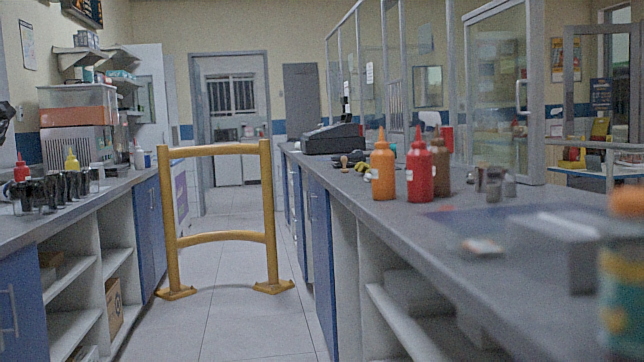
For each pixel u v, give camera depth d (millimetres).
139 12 6825
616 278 490
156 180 4116
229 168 10335
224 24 6974
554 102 7669
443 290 889
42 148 3411
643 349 476
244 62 10657
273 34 7067
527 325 635
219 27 6970
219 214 7329
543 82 1722
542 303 703
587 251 725
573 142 3507
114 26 5886
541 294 736
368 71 4110
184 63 6964
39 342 1766
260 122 10826
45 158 3420
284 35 7087
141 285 3413
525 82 1707
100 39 5273
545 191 1619
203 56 7050
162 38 6895
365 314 1790
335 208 2352
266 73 7105
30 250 1748
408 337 1337
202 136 7682
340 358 2431
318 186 2574
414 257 1039
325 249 2475
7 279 1574
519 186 1750
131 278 3390
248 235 4030
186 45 6943
